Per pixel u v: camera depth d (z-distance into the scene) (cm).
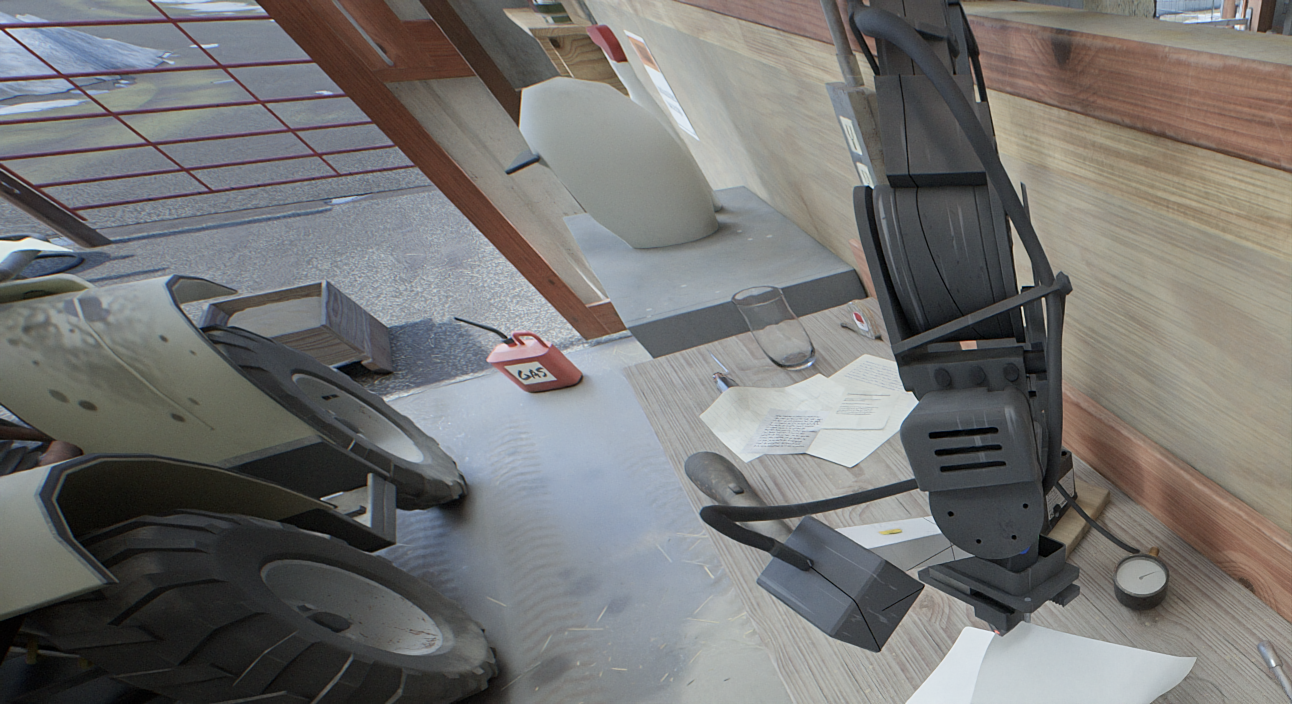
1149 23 34.2
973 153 17.8
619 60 89.8
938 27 18.7
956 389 20.7
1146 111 30.2
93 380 119.1
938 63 15.6
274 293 236.4
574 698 139.0
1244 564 47.9
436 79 184.5
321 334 217.4
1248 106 25.7
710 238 100.1
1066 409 57.5
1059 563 31.8
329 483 145.4
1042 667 38.2
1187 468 47.6
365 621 125.2
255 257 317.0
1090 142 35.5
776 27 60.7
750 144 98.4
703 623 154.5
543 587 162.2
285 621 100.2
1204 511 48.0
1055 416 20.9
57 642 84.7
